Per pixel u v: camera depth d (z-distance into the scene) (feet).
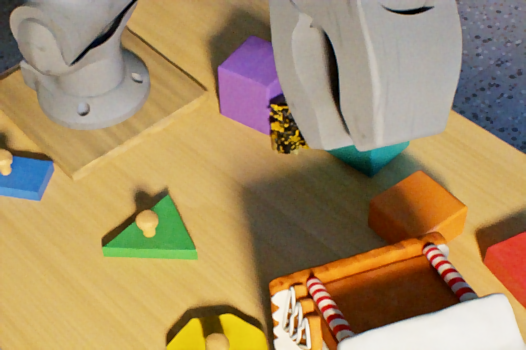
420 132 1.838
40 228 2.772
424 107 1.823
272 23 1.882
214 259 2.631
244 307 2.519
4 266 2.696
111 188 2.841
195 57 3.174
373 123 1.765
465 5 6.726
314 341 1.981
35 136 2.964
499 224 2.601
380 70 1.726
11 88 3.119
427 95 1.818
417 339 1.835
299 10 1.829
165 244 2.629
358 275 2.077
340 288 2.056
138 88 2.988
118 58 2.913
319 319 1.984
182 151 2.906
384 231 2.578
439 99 1.844
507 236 2.573
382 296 2.019
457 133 2.830
